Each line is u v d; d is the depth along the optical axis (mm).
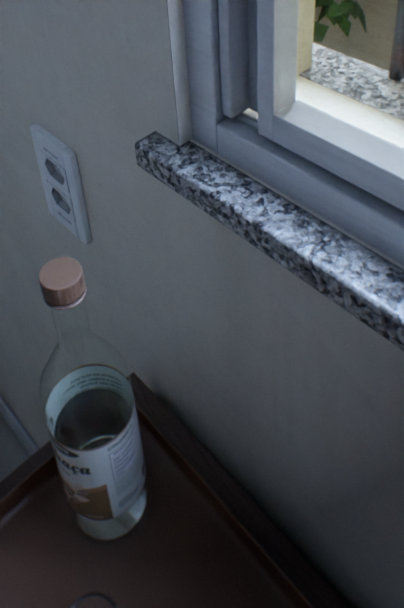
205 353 646
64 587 623
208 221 538
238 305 558
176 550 635
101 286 791
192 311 630
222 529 644
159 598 609
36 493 686
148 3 475
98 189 681
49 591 622
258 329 549
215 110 490
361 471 520
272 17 412
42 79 673
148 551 636
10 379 1445
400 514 504
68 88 636
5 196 938
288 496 634
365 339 447
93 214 719
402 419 454
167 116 519
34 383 1281
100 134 624
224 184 482
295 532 654
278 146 467
